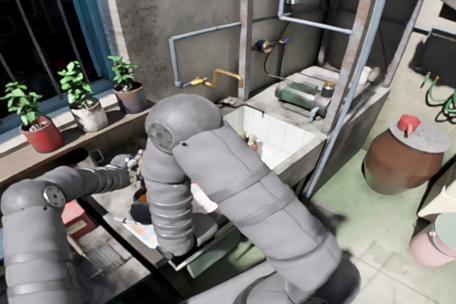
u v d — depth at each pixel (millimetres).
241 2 1090
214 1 1036
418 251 1459
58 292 309
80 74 790
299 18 1511
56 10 3654
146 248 819
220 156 326
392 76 1642
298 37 1634
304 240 335
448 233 1287
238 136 349
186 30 1047
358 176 2060
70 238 694
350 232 1678
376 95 1637
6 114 2854
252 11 1127
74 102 892
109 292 746
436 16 1259
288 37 1561
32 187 381
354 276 361
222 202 345
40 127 811
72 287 331
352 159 2209
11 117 926
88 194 577
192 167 335
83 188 514
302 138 1322
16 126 925
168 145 337
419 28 1356
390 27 1493
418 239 1482
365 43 882
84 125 893
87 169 577
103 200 964
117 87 977
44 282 304
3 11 3132
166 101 334
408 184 1638
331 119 1220
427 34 1367
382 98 1694
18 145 854
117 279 781
